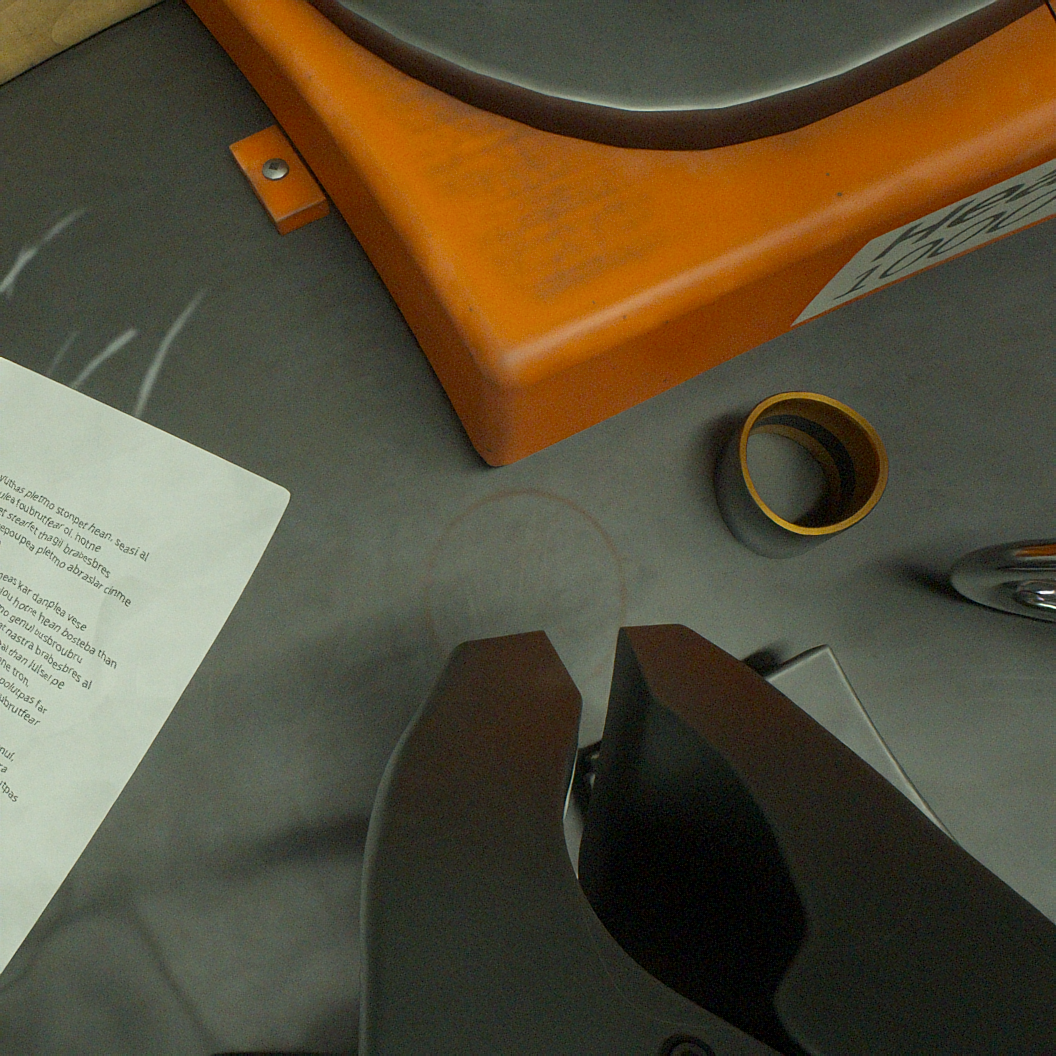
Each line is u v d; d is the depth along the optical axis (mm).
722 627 189
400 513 243
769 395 189
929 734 157
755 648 183
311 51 201
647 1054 56
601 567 211
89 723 274
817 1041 51
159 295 293
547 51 154
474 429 210
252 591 260
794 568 180
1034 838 147
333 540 251
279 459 263
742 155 142
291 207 265
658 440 207
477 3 164
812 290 155
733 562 190
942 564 162
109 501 285
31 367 312
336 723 241
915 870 59
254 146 275
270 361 270
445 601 232
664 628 112
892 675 163
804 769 73
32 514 298
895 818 64
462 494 235
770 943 66
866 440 158
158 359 289
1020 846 147
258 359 272
